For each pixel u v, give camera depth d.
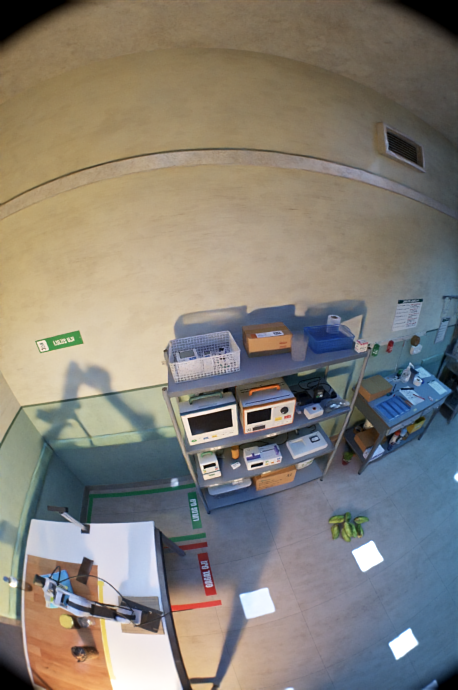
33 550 0.673
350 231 1.210
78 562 0.711
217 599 1.073
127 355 1.281
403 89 0.512
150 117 0.672
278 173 0.964
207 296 1.230
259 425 1.311
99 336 1.178
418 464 1.845
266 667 0.522
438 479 1.608
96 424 1.473
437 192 1.137
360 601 0.881
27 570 0.542
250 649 0.681
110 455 1.664
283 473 1.749
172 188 0.903
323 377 1.775
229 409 1.190
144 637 0.430
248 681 0.410
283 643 0.703
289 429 1.339
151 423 1.584
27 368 1.124
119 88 0.520
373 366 1.893
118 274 1.047
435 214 1.243
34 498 1.029
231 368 1.129
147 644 0.398
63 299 1.016
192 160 0.822
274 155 0.876
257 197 1.015
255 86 0.658
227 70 0.577
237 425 1.269
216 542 1.512
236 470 1.569
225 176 0.927
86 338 1.160
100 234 0.921
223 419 1.216
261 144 0.863
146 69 0.485
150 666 0.285
